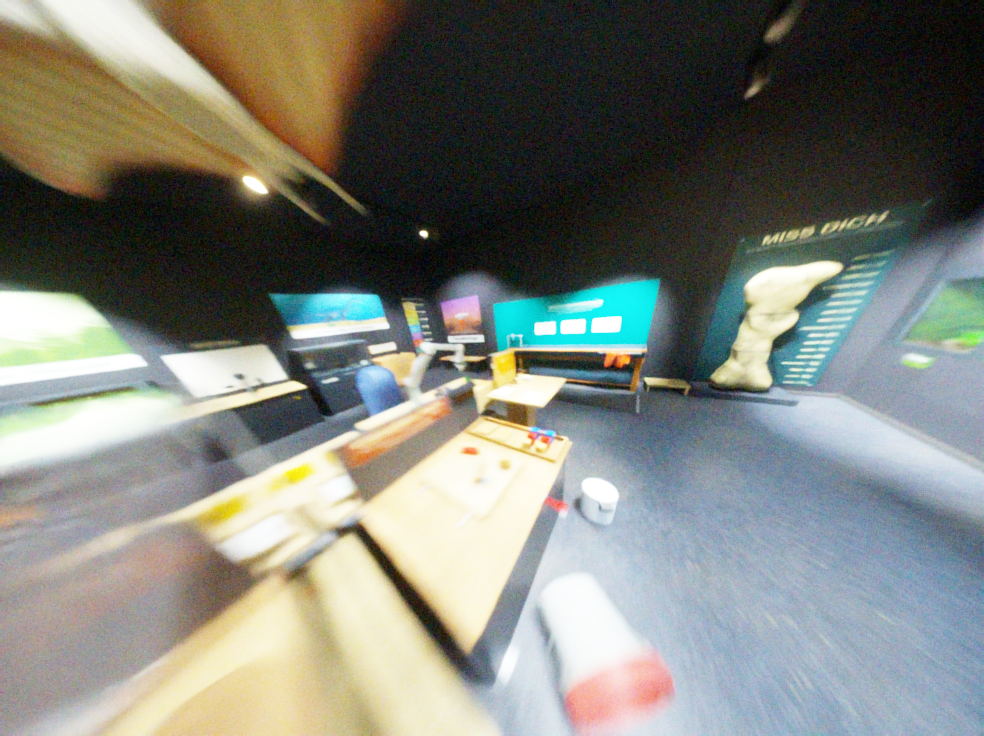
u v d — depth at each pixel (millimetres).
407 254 4403
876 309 1810
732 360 2302
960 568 854
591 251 2803
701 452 1627
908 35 1352
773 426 1827
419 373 1643
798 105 1640
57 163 725
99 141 658
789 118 1681
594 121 1742
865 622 749
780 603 816
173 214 2200
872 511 1093
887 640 707
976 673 633
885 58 1413
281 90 543
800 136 1686
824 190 1722
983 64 1277
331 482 1008
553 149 1997
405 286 4479
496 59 1242
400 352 4626
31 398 1780
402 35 1093
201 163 730
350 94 1337
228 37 456
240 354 2705
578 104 1578
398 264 4277
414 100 1417
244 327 2721
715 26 1206
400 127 1598
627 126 1830
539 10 1059
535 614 863
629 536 1107
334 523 813
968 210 1460
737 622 782
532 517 724
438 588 561
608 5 1070
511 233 3301
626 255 2613
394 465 938
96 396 1921
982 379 1290
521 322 3854
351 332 3761
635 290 2698
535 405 1275
